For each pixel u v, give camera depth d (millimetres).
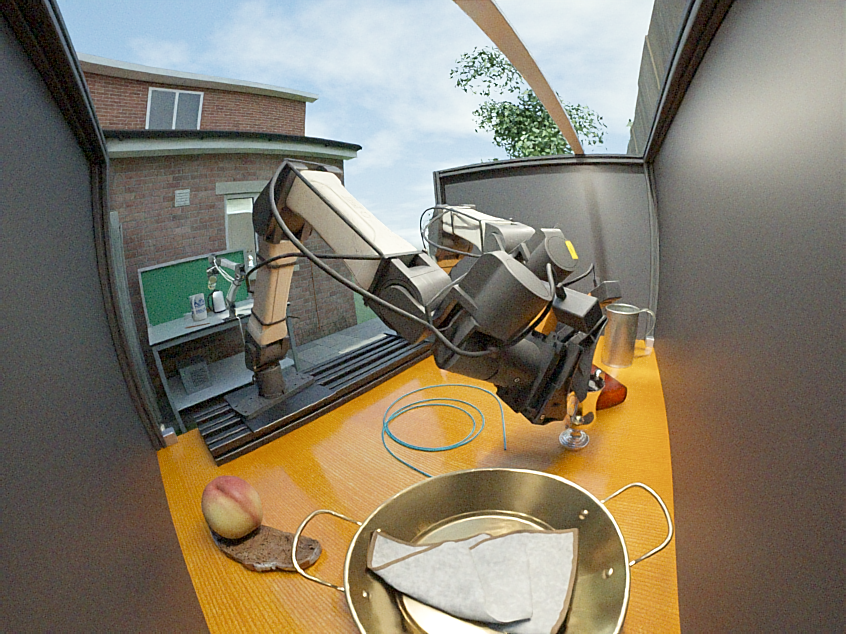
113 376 260
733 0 84
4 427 50
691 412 267
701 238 280
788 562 53
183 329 1783
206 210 2503
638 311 615
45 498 58
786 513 65
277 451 445
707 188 231
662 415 406
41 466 63
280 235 382
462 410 563
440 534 281
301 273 3716
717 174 193
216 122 4219
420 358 820
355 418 561
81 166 198
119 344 326
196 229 2442
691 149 259
